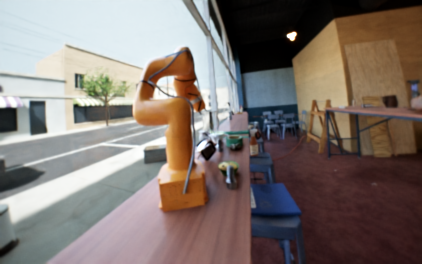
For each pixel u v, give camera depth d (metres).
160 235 0.224
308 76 4.194
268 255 0.923
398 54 2.213
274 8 3.722
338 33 2.566
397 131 2.120
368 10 2.369
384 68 2.257
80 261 0.174
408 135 2.054
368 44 2.371
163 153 3.165
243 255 0.180
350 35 2.493
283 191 0.690
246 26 4.672
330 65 2.969
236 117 2.303
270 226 0.506
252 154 1.280
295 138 3.967
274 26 4.724
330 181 1.709
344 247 0.875
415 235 0.824
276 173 2.153
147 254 0.189
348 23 2.499
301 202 1.428
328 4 2.690
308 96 4.344
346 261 0.783
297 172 2.084
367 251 0.811
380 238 0.873
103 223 0.251
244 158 0.561
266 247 0.988
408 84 2.161
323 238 0.978
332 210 1.237
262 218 0.551
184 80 0.582
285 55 5.585
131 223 0.253
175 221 0.257
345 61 2.532
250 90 6.054
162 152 3.161
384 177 1.564
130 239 0.216
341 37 2.549
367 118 2.266
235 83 5.942
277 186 0.743
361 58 2.403
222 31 3.371
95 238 0.216
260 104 5.915
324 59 3.183
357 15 2.440
